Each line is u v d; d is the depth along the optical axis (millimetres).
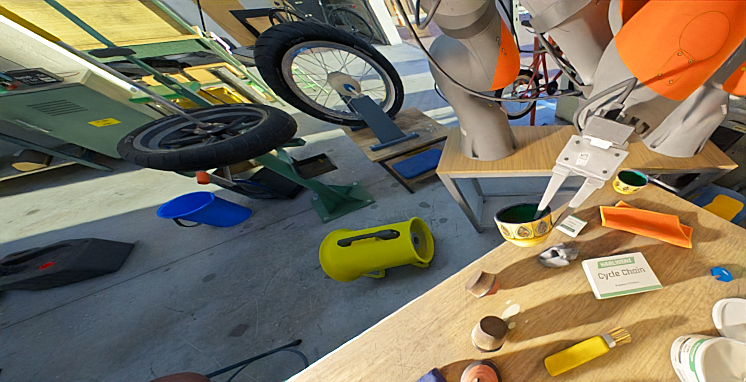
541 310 426
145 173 1837
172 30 1858
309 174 1159
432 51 493
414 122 1548
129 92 1857
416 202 1654
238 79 2141
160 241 1410
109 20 1673
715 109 678
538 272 477
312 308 1154
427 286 1237
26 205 1596
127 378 958
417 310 424
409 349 382
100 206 1597
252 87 2435
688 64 206
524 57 4036
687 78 215
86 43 1686
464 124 686
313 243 1412
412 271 1294
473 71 510
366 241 1033
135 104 1797
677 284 463
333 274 996
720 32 195
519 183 1804
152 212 1565
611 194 636
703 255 508
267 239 1428
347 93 1126
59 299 1171
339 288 1224
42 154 1693
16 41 1485
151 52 1873
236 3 3939
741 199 920
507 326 407
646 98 222
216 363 996
